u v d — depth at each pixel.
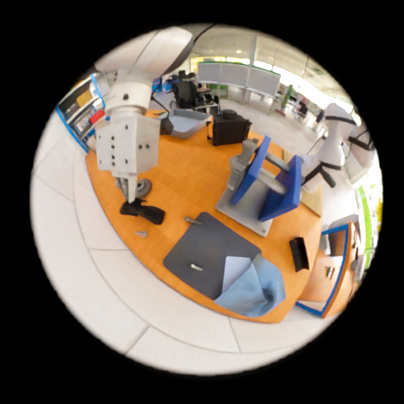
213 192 0.325
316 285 0.518
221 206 0.290
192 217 0.295
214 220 0.288
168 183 0.338
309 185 0.290
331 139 0.124
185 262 0.243
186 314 0.141
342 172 1.759
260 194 0.310
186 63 8.844
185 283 0.219
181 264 0.241
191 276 0.228
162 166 0.368
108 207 0.302
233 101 2.820
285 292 0.185
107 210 0.297
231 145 0.414
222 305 0.189
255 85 1.748
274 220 0.288
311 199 0.303
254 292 0.187
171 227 0.283
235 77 1.777
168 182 0.340
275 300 0.158
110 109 0.075
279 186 0.181
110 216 0.288
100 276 0.087
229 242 0.264
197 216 0.292
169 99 3.093
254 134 0.463
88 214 0.194
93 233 0.164
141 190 0.304
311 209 0.289
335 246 0.639
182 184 0.336
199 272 0.233
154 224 0.277
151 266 0.236
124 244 0.267
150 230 0.277
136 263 0.229
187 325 0.104
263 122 2.126
